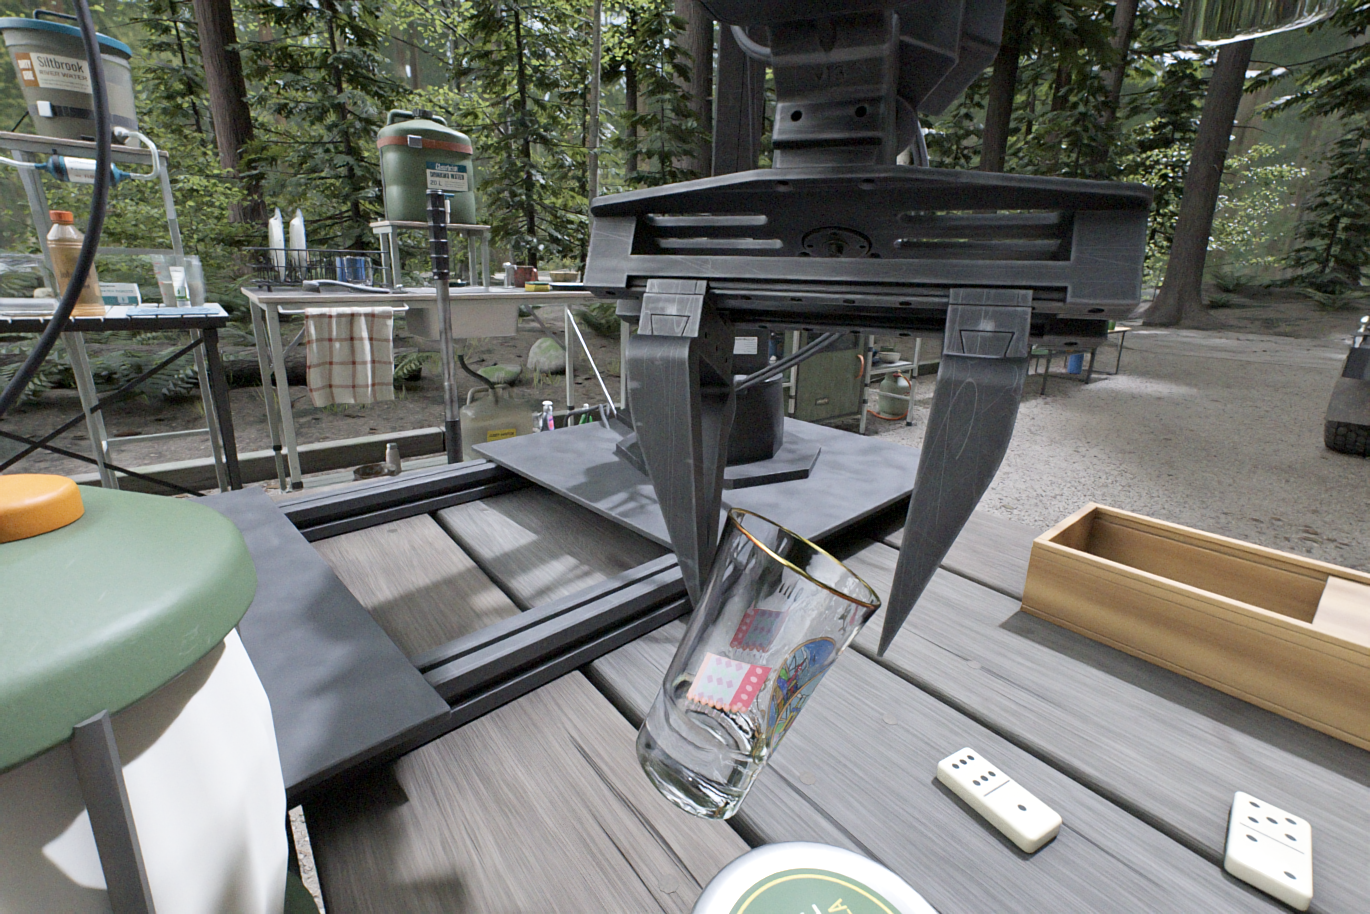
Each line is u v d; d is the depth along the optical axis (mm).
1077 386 5861
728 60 517
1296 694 347
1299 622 344
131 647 109
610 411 4034
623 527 576
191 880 126
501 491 646
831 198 167
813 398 3562
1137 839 274
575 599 390
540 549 528
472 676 325
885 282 168
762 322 206
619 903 240
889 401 4395
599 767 303
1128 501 2959
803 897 191
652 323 187
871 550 542
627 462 633
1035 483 3173
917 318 189
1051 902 245
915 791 294
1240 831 270
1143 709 354
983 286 160
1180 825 282
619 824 273
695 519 183
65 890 108
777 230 190
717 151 550
